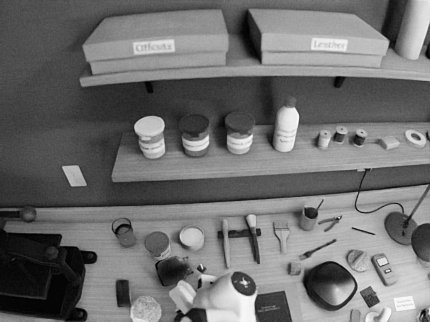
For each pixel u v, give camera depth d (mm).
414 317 918
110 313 980
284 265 1127
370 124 1015
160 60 619
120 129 982
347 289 978
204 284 754
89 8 698
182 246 1192
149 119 865
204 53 616
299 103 956
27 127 940
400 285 1023
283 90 920
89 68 651
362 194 1268
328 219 1269
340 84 890
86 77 620
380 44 606
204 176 859
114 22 676
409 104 975
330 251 1163
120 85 869
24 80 817
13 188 1148
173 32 598
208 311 597
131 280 1082
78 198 1212
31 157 1036
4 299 924
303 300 1017
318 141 915
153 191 1206
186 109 947
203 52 614
